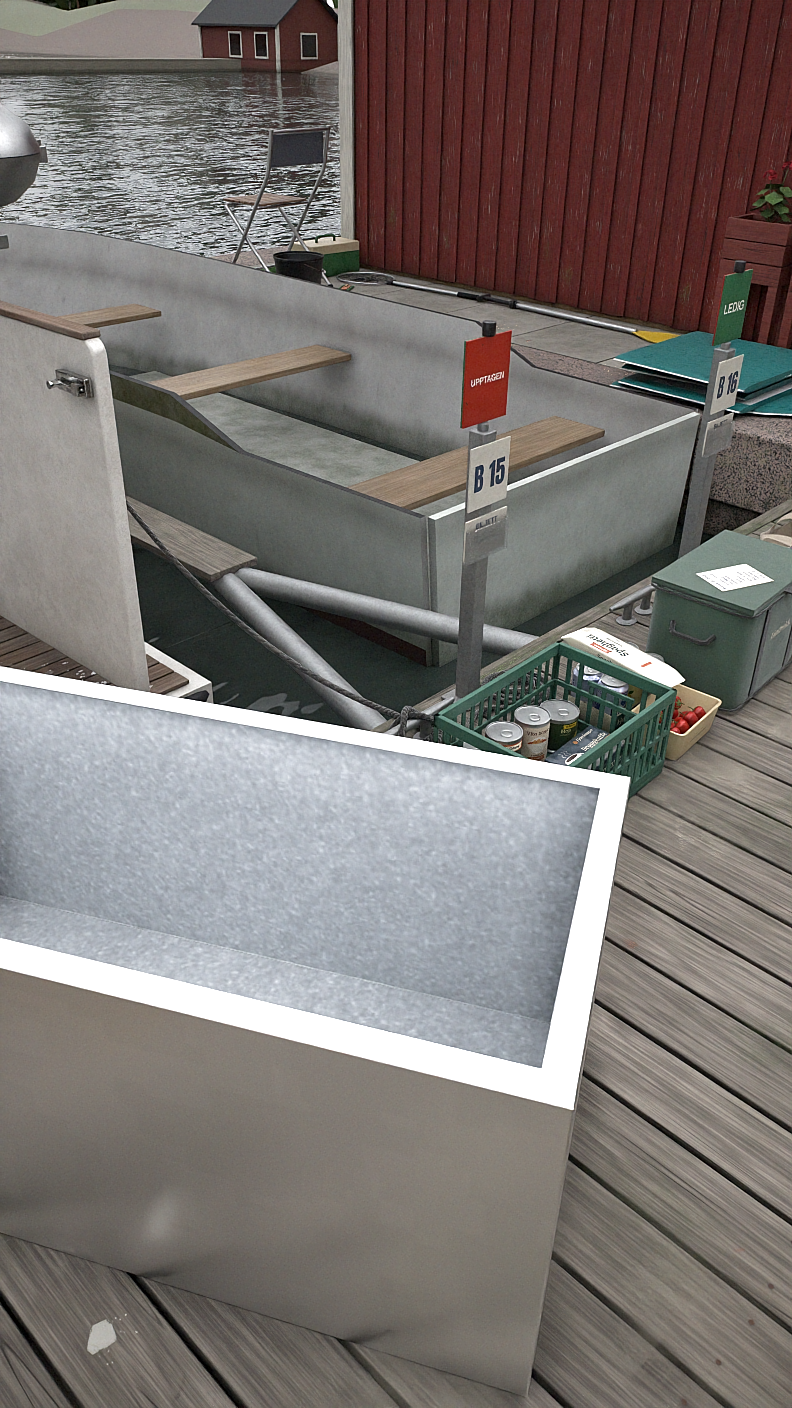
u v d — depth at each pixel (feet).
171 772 4.869
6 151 7.084
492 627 9.418
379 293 20.040
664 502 13.391
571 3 16.877
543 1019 5.024
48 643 8.204
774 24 14.906
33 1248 4.273
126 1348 3.957
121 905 5.455
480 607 7.426
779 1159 4.670
